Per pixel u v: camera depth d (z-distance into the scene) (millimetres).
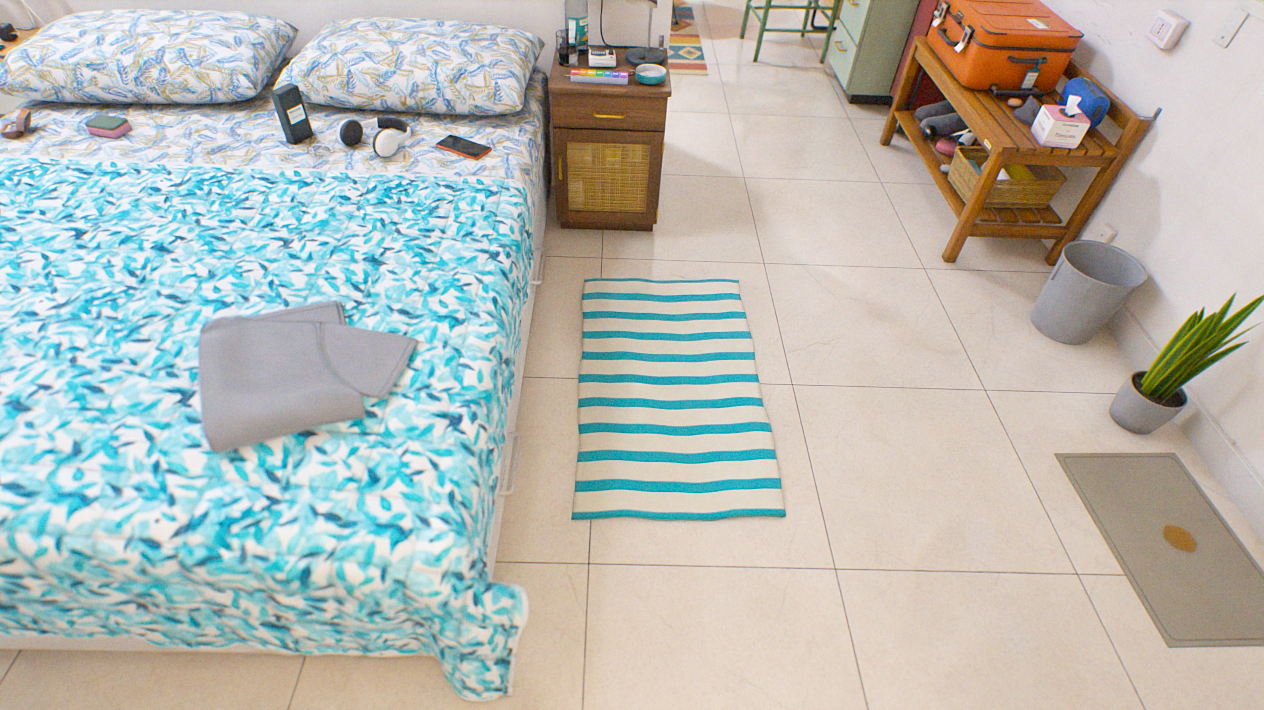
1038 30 2309
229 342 1285
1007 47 2310
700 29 4061
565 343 2117
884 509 1734
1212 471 1857
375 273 1516
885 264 2473
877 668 1452
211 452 1145
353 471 1164
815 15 4065
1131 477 1832
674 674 1426
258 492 1113
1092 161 2200
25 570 1065
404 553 1094
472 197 1729
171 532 1045
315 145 1883
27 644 1349
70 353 1277
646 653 1455
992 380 2075
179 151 1848
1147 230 2118
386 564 1087
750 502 1718
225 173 1764
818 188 2829
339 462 1167
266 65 2074
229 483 1117
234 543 1055
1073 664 1474
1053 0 2607
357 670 1407
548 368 2038
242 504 1090
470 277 1517
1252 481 1742
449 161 1872
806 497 1750
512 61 2020
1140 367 2118
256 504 1097
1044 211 2449
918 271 2451
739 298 2288
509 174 1836
